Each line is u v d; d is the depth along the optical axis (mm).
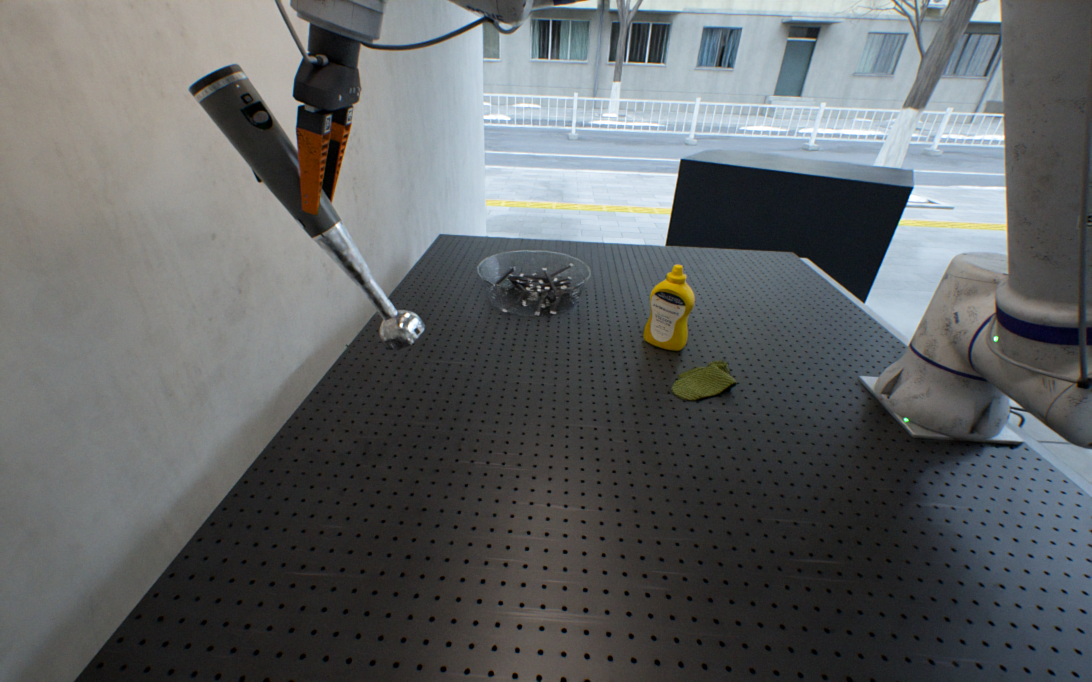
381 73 1423
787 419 878
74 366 557
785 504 702
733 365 1037
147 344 656
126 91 603
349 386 924
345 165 1222
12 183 483
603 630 535
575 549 624
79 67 543
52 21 512
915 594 585
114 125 589
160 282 671
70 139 538
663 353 1072
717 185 2449
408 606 551
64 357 545
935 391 838
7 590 501
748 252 1714
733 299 1346
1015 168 553
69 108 535
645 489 719
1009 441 834
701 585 586
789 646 526
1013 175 560
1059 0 445
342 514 660
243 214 839
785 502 706
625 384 960
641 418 867
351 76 563
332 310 1197
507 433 819
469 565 599
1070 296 572
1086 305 567
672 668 503
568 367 1008
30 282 505
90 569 592
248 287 864
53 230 525
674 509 687
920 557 631
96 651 606
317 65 507
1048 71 478
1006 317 642
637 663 506
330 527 641
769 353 1088
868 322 1246
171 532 718
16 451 501
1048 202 537
